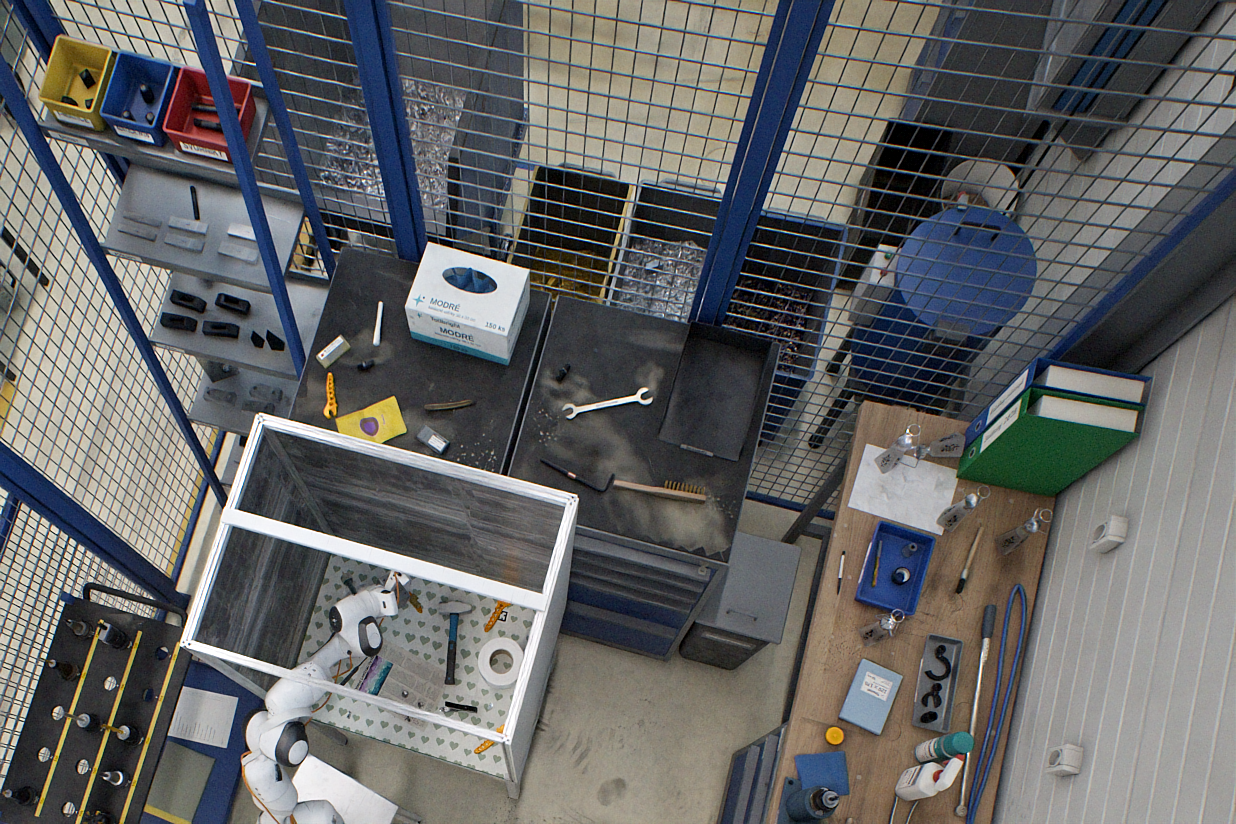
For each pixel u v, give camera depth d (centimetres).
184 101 196.0
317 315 257.8
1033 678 216.7
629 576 243.7
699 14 357.9
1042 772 202.2
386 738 249.5
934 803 218.4
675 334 228.3
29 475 231.2
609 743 315.7
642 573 233.2
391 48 178.5
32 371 358.5
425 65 312.2
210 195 229.9
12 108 194.4
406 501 210.5
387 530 235.6
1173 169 220.9
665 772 312.5
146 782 242.2
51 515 245.7
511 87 292.0
